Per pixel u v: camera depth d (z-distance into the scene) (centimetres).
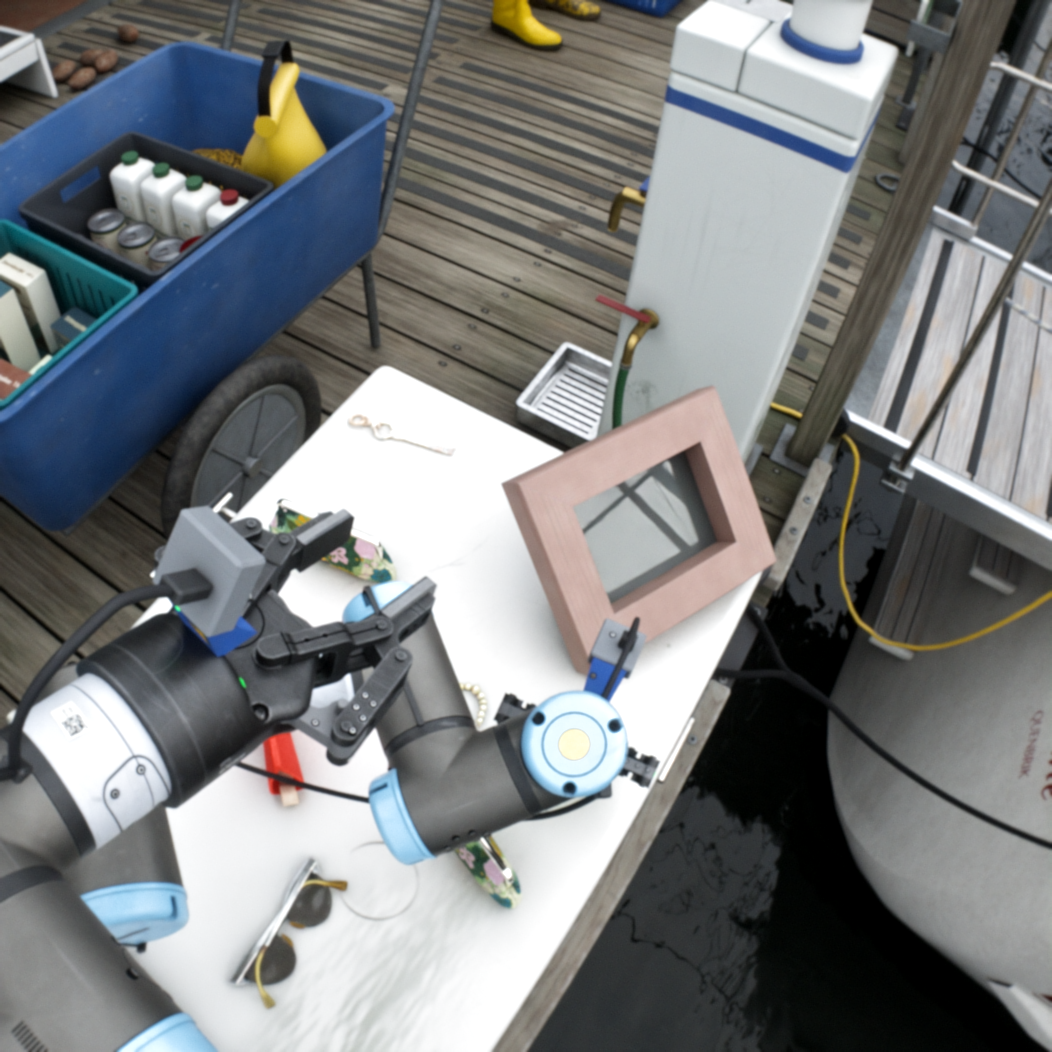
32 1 338.9
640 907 223.5
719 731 255.9
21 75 280.3
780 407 192.3
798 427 177.1
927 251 234.0
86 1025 24.2
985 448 188.1
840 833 234.7
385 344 202.8
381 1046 66.2
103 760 32.2
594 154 254.6
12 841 28.9
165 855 48.2
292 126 153.5
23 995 24.4
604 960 214.5
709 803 242.0
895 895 176.9
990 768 177.1
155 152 163.9
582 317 210.2
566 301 213.4
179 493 138.5
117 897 44.4
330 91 161.3
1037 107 530.3
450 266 220.5
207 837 77.4
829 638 275.2
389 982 69.8
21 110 274.5
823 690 263.7
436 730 54.8
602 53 298.3
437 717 55.3
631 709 86.4
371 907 74.0
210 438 138.4
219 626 33.3
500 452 106.3
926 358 205.9
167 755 33.5
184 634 36.3
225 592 32.5
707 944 216.4
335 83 161.2
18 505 133.3
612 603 90.0
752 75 108.6
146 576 163.9
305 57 291.7
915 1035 196.2
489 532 99.2
